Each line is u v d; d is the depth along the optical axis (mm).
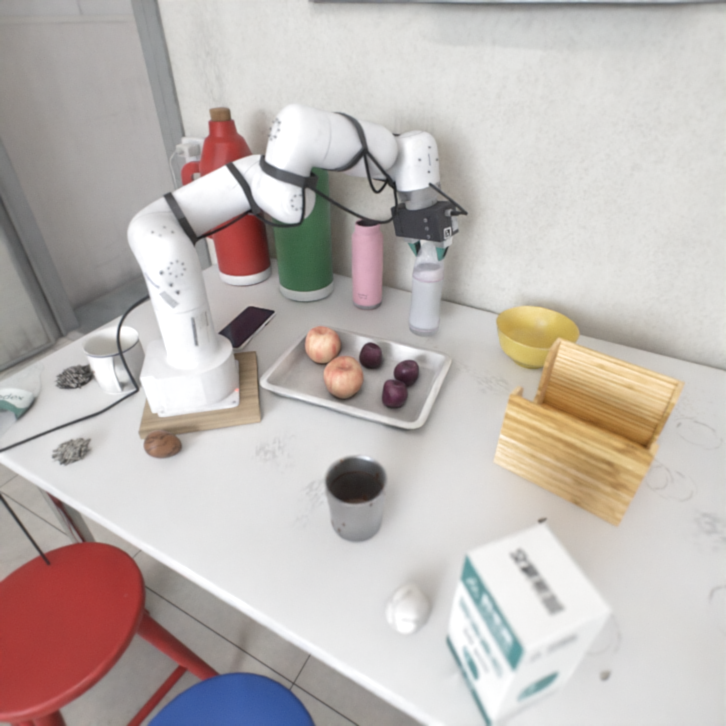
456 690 481
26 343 2143
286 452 737
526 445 663
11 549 1413
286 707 715
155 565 1373
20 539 1439
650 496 671
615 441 572
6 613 827
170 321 709
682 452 738
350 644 515
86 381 862
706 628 529
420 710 467
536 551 418
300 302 1111
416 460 724
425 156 790
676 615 540
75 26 2149
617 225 883
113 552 917
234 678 745
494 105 875
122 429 776
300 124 659
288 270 1068
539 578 398
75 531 1014
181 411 777
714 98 728
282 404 826
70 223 2379
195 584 1328
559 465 643
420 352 907
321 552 602
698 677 490
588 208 892
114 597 849
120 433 769
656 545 610
